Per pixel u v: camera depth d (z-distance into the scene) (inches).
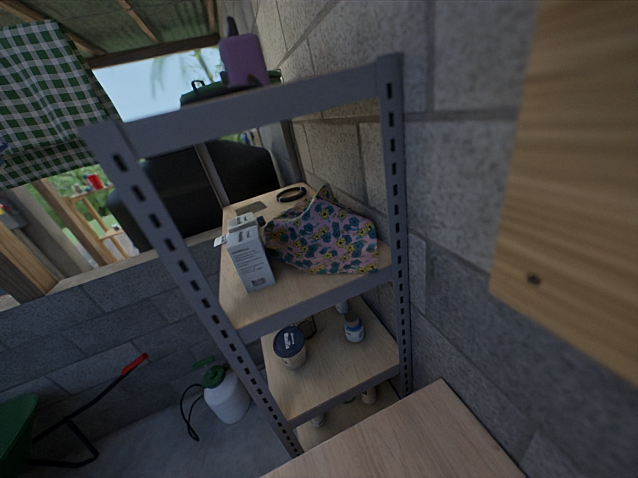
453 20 9.55
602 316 7.30
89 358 46.92
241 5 43.95
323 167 31.33
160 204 11.69
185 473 46.25
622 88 5.45
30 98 25.50
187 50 98.60
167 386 55.85
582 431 10.41
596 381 9.19
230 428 51.31
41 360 44.08
